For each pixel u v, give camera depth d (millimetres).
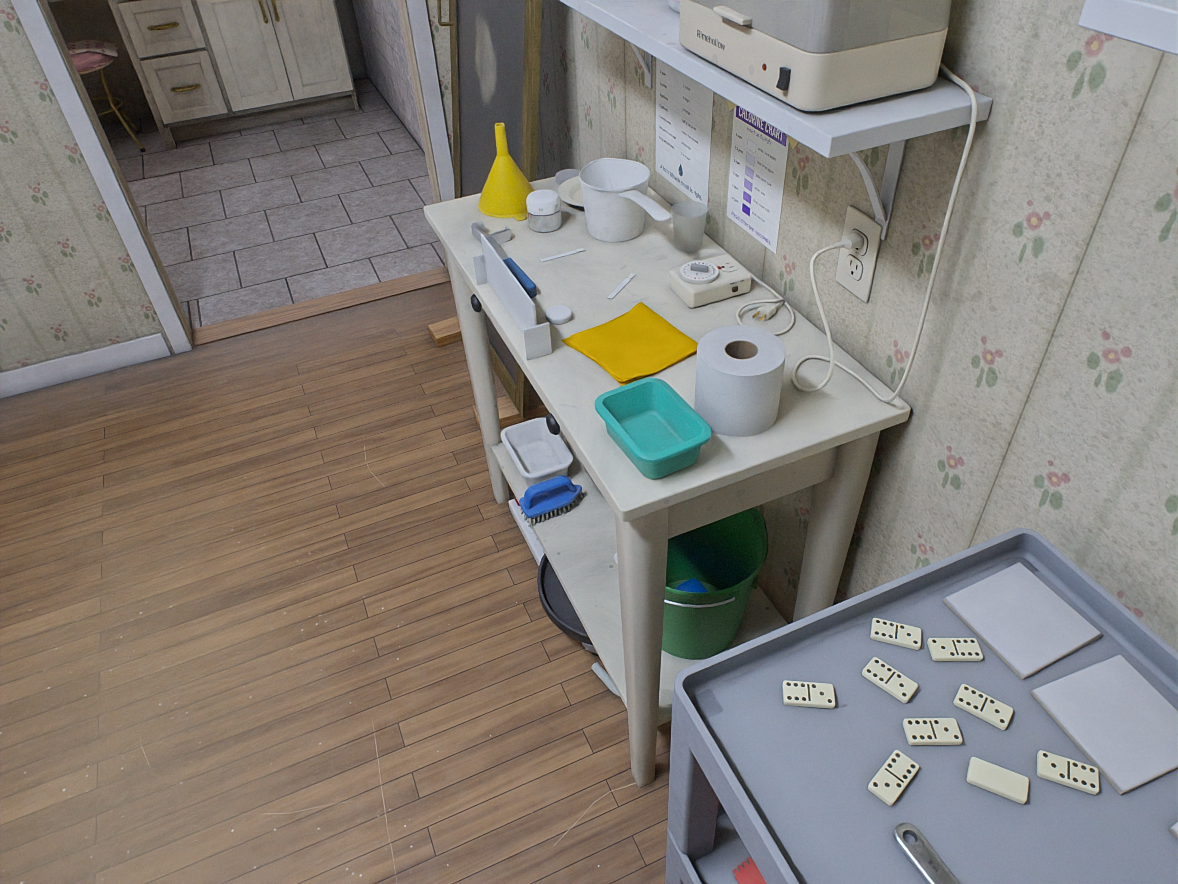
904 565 1227
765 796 724
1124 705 765
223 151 3983
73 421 2448
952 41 863
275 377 2568
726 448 1050
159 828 1521
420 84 2505
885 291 1080
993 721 760
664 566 1121
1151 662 800
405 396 2465
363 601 1895
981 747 748
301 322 2800
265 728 1664
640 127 1604
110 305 2525
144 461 2297
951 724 758
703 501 1095
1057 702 770
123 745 1650
